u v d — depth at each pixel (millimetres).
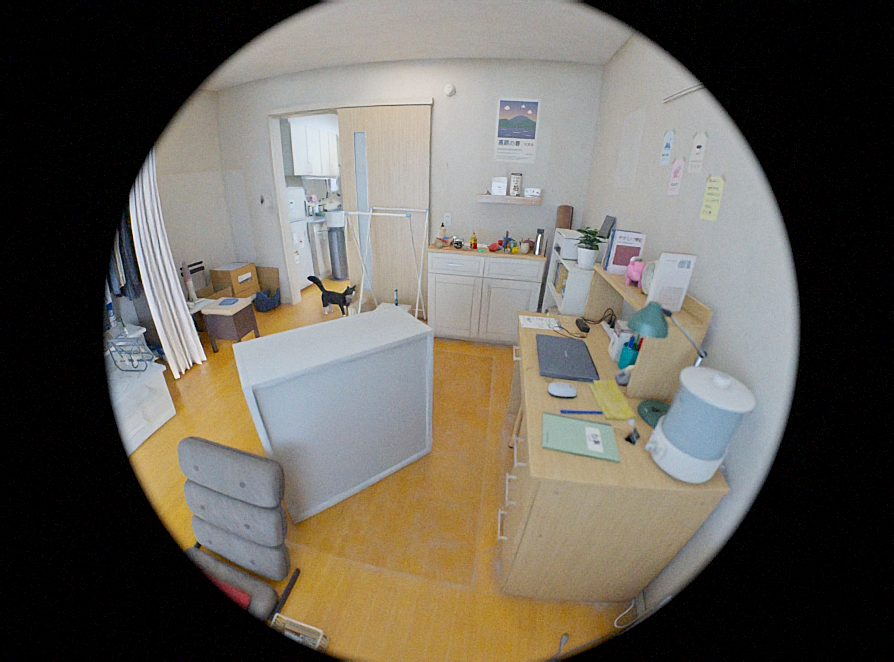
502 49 2061
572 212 2567
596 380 1086
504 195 2619
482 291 2616
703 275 952
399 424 1461
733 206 798
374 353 1217
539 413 941
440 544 1217
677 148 1127
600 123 2236
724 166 828
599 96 2226
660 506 719
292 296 3470
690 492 679
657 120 1294
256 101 2643
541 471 743
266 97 2616
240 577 917
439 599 1019
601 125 2209
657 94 1271
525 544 871
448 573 1109
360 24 1674
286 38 1733
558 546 852
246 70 2226
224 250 3225
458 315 2750
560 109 2324
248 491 929
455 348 2748
